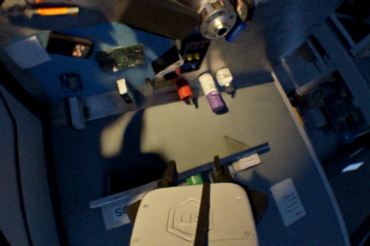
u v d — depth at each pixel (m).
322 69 4.539
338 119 6.772
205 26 0.557
